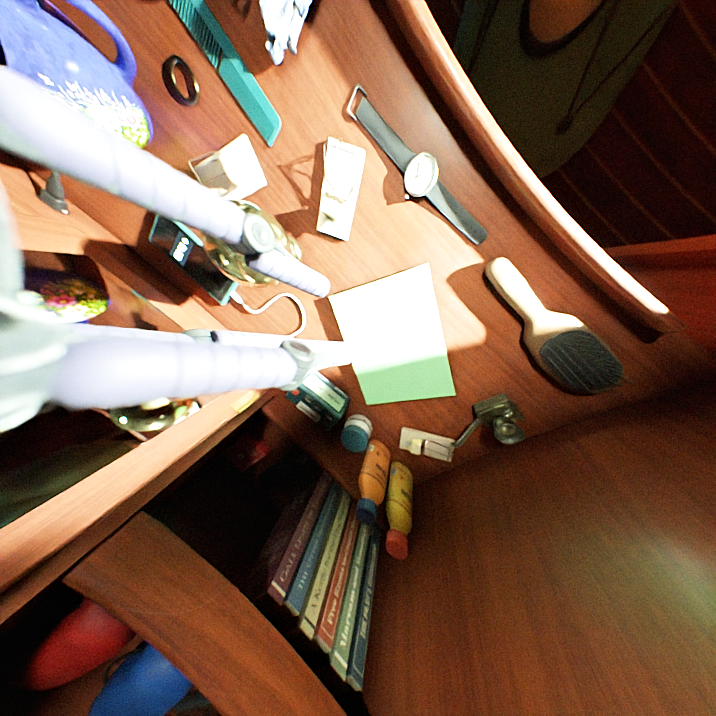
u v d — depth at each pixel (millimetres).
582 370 312
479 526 349
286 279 110
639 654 222
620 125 807
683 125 790
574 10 591
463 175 286
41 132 56
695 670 208
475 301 330
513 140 723
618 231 880
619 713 215
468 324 344
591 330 303
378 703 321
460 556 342
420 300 338
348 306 372
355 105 291
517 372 353
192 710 326
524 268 303
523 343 336
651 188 836
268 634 270
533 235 290
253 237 90
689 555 235
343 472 441
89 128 60
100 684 360
